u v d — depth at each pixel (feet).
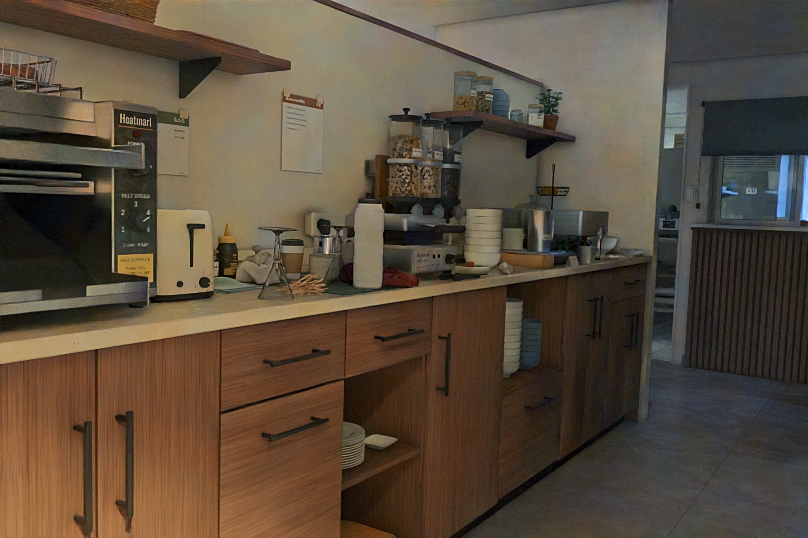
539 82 12.941
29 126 3.986
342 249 7.222
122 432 3.990
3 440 3.452
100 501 3.908
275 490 5.043
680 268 17.188
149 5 5.608
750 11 12.576
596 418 10.585
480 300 7.340
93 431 3.843
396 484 6.888
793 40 14.515
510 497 8.831
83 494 3.822
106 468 3.924
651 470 10.096
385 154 9.304
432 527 6.876
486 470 7.735
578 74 12.693
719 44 15.053
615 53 12.306
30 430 3.558
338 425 5.574
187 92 6.542
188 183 6.774
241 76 7.212
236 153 7.232
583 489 9.322
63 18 5.121
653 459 10.552
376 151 9.141
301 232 8.104
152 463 4.170
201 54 6.227
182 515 4.379
